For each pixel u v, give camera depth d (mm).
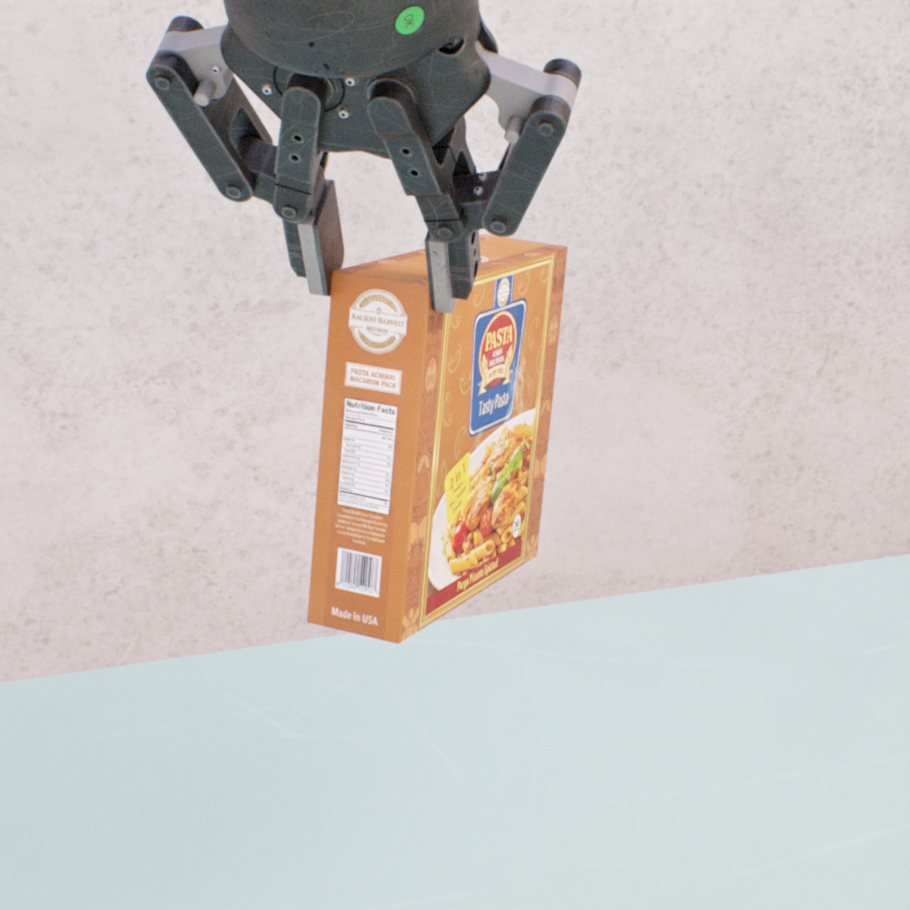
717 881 922
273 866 937
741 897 911
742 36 1427
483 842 952
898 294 1541
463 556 755
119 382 1411
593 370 1501
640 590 1587
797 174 1480
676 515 1568
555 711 1057
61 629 1474
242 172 657
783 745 1024
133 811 979
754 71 1440
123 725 1050
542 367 796
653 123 1436
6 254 1355
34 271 1365
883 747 1022
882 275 1531
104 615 1478
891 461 1599
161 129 1349
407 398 694
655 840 951
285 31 569
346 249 1415
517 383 775
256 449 1457
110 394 1413
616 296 1482
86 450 1424
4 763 1019
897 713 1051
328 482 713
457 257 671
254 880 927
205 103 635
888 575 1190
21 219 1349
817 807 974
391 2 560
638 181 1451
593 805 978
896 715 1049
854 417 1575
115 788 997
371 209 1408
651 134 1439
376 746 1029
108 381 1409
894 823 961
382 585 712
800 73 1450
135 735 1041
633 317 1492
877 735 1032
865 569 1197
